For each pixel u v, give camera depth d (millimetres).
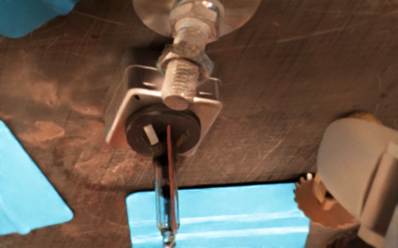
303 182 476
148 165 467
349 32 391
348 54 404
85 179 474
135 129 387
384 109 440
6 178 460
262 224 514
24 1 354
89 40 385
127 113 387
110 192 486
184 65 331
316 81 418
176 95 324
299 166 477
